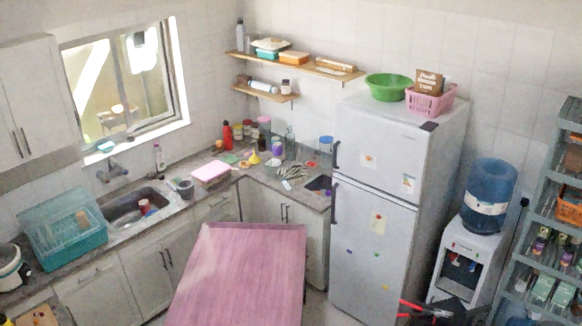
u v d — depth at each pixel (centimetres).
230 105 346.9
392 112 203.3
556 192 193.6
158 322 282.8
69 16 221.5
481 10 195.4
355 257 252.5
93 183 271.4
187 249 285.0
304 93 309.4
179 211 263.9
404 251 221.2
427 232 232.6
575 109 164.9
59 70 201.9
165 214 259.4
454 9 205.3
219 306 204.0
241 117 361.6
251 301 206.9
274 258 235.6
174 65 302.0
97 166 269.9
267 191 297.3
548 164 165.4
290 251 240.7
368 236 236.8
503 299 248.9
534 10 176.6
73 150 252.4
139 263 255.2
